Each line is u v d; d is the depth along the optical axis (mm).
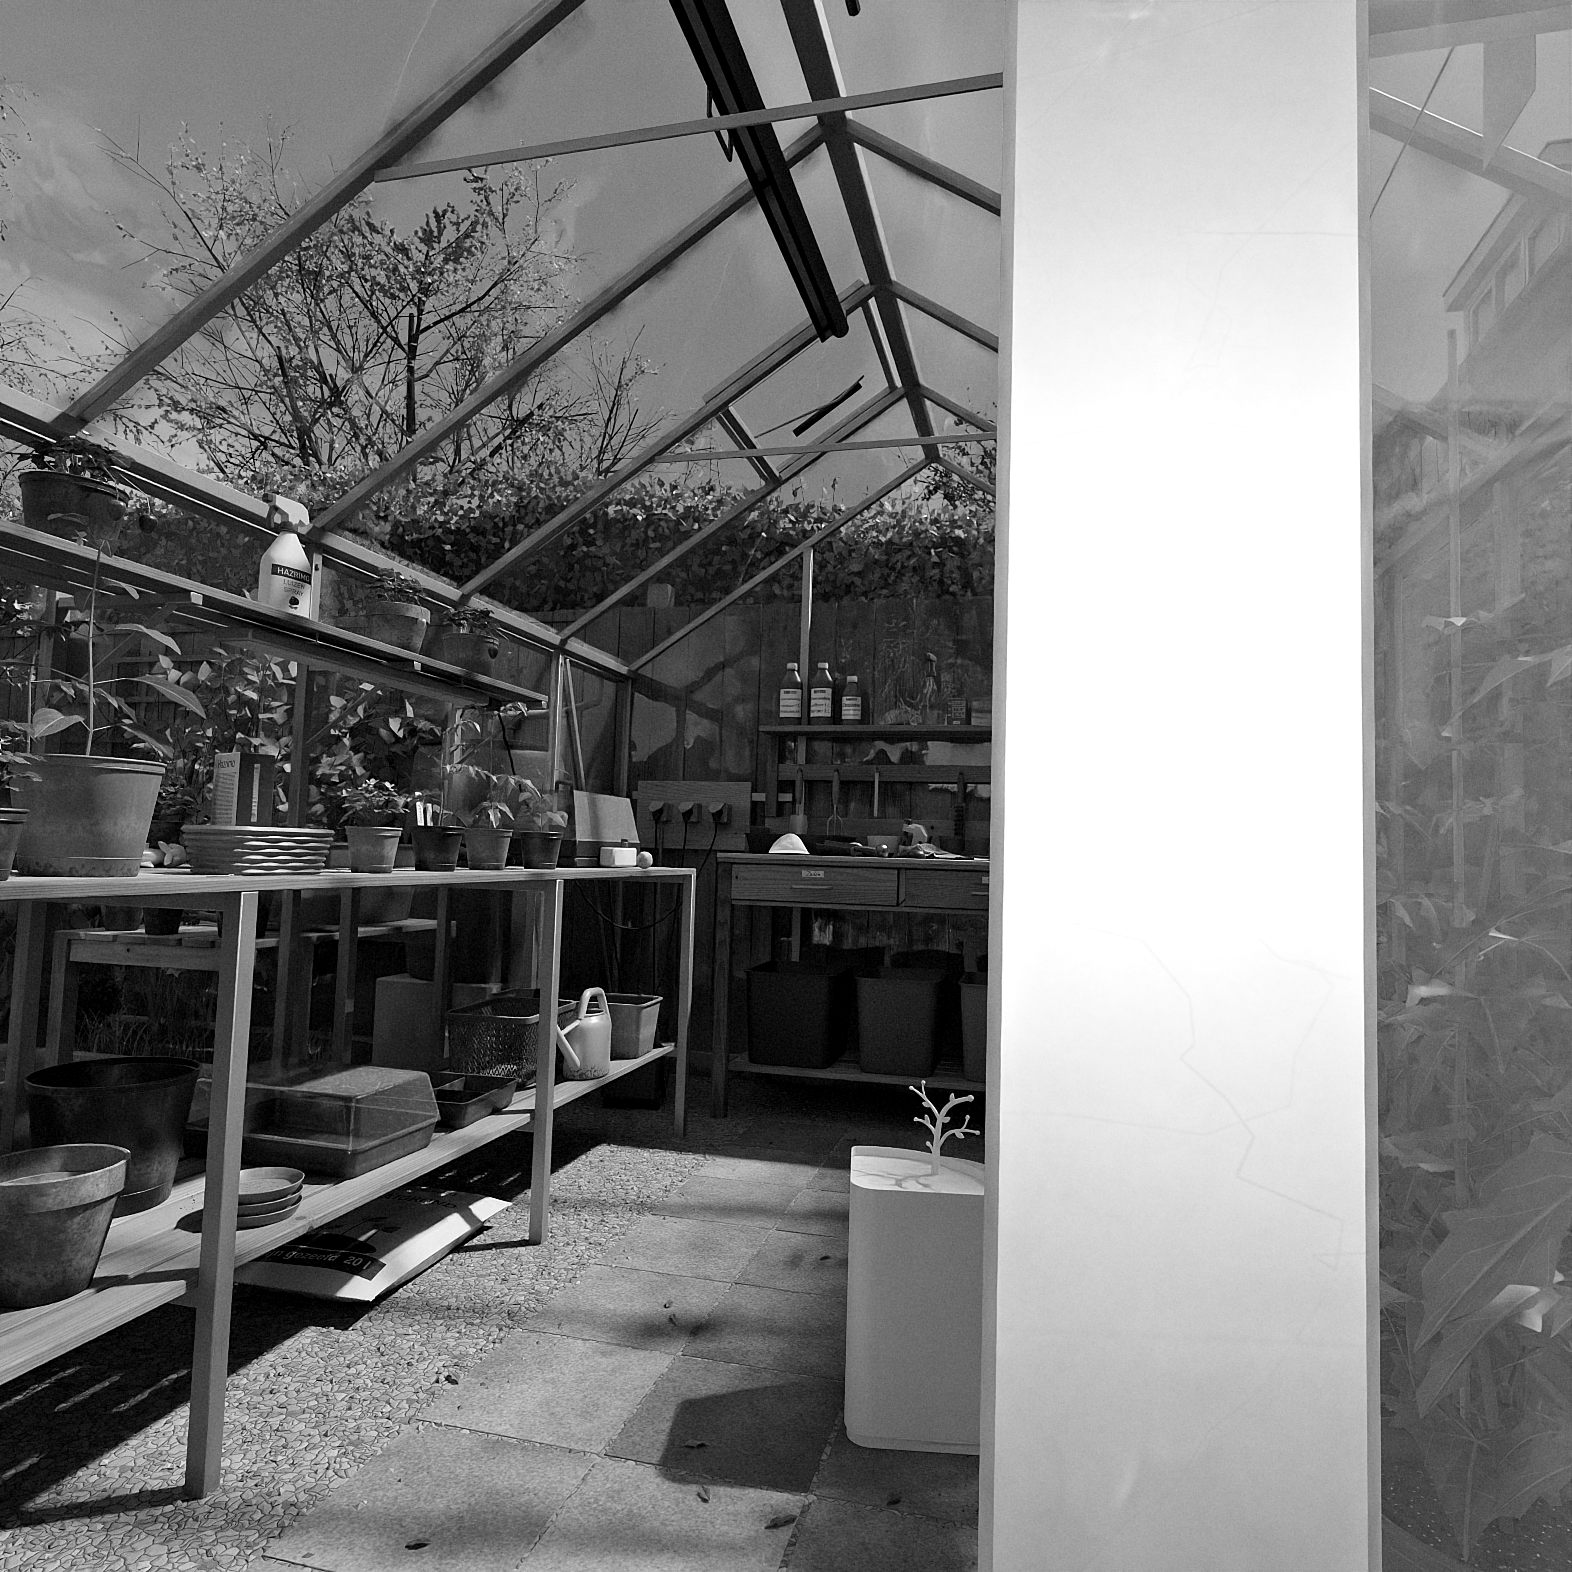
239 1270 1871
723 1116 3253
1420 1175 1407
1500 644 1101
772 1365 1700
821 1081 3751
